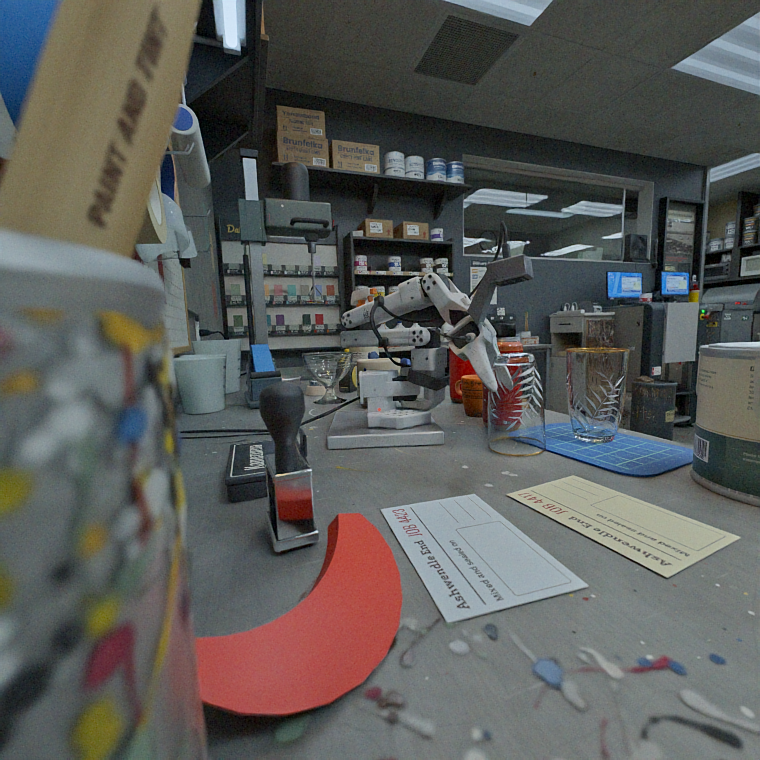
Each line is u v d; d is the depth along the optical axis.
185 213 1.317
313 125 2.686
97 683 0.060
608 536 0.254
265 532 0.276
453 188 3.145
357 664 0.158
